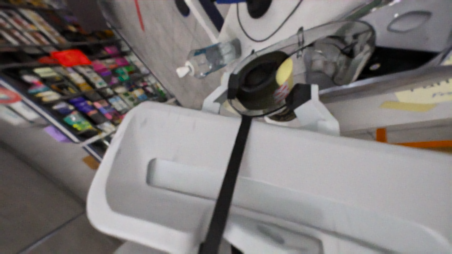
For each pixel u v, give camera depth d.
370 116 0.244
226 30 0.325
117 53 2.882
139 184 0.061
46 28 2.472
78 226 1.978
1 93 1.906
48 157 2.289
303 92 0.088
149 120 0.073
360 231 0.058
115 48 3.034
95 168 2.283
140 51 2.948
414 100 0.207
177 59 2.063
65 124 2.201
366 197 0.059
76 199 2.266
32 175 2.080
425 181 0.062
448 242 0.056
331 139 0.068
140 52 2.986
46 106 2.232
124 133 0.067
